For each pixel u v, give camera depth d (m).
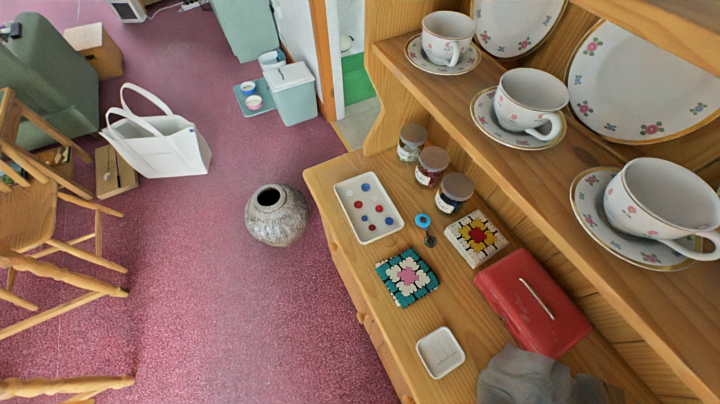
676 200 0.314
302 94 1.956
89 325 1.369
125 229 1.649
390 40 0.563
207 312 1.407
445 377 0.555
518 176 0.381
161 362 1.289
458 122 0.437
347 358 1.306
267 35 2.483
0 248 0.929
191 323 1.379
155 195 1.780
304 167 1.916
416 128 0.781
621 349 0.570
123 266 1.529
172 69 2.501
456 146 0.796
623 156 0.393
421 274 0.656
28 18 1.799
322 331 1.366
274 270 1.527
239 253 1.577
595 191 0.347
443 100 0.465
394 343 0.586
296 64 1.971
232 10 2.217
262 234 1.287
